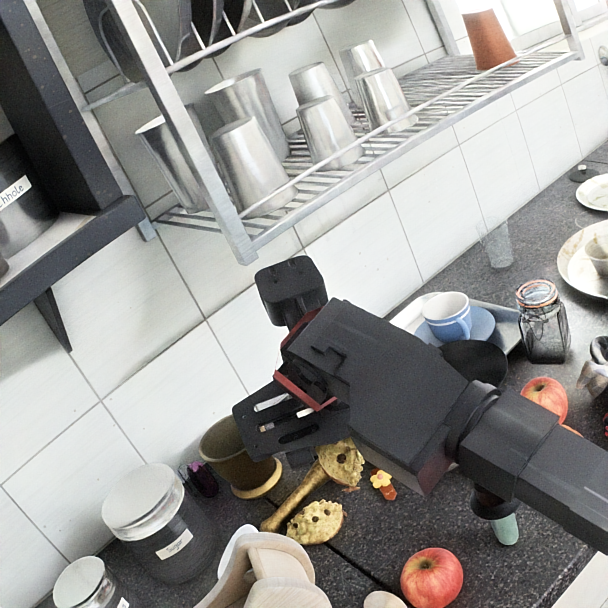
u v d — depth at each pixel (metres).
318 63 0.860
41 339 0.856
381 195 1.123
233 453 0.998
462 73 0.946
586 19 1.460
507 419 0.336
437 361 0.357
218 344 1.028
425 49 1.074
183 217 0.853
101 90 0.785
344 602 0.764
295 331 0.446
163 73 0.549
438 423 0.340
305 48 0.942
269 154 0.695
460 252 1.277
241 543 0.658
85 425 0.935
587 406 0.846
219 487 1.014
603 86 1.416
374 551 0.807
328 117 0.719
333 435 0.495
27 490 0.904
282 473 0.983
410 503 0.844
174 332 0.977
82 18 0.727
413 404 0.349
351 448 0.579
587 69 1.361
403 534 0.810
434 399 0.347
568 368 0.916
